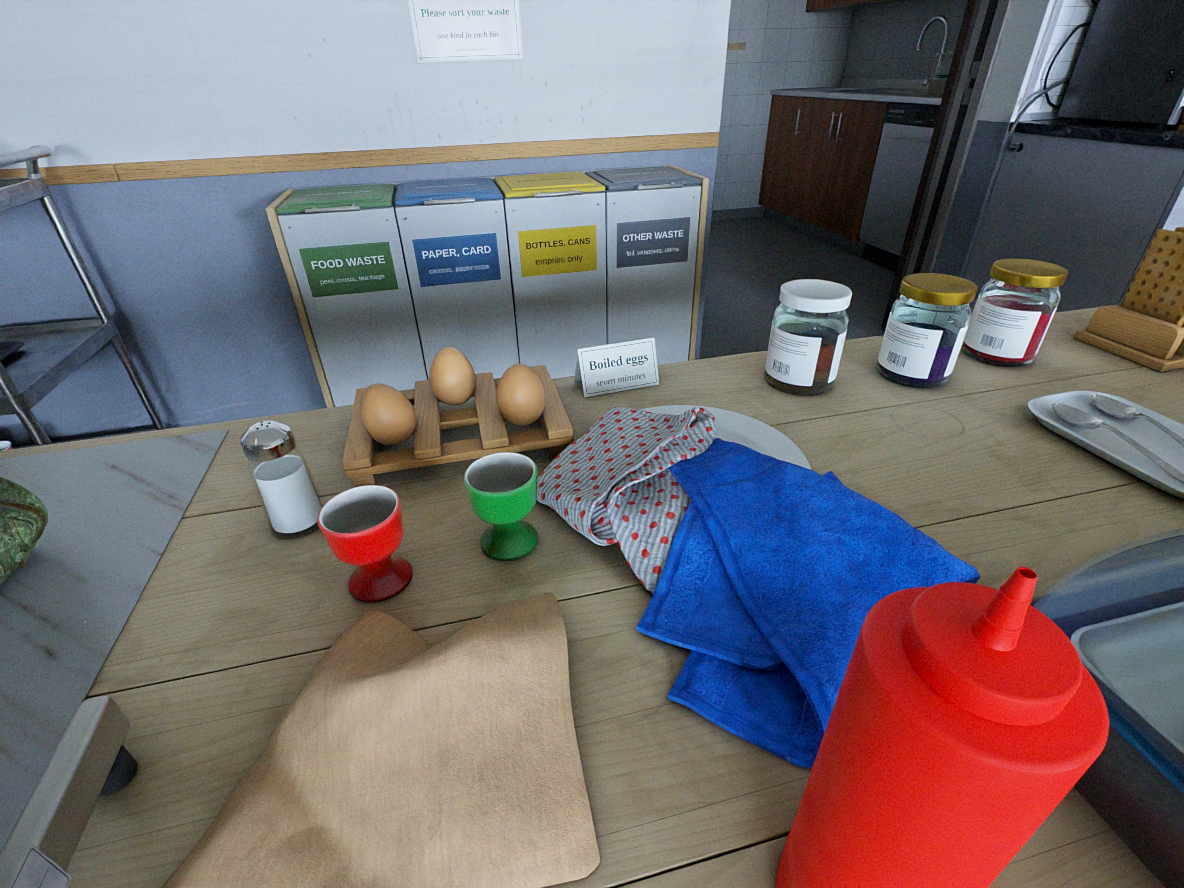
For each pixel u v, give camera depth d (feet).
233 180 5.063
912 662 0.485
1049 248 6.356
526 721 0.930
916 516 1.433
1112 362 2.119
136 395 5.813
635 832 0.857
